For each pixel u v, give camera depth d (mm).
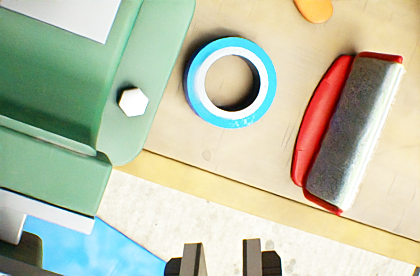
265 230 1429
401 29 455
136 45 393
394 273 1538
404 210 477
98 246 1324
